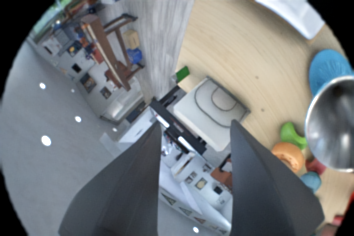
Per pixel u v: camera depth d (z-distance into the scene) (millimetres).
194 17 137
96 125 3167
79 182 1020
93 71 3883
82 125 2233
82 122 2333
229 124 249
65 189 709
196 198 5107
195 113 252
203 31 159
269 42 93
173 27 1043
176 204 2899
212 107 256
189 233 2026
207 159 6939
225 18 107
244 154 53
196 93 256
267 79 150
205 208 4405
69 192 740
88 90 3726
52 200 431
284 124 179
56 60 1703
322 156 54
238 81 211
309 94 90
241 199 52
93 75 3883
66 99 2057
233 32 123
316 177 98
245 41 123
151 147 63
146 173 56
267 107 197
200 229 2593
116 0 514
